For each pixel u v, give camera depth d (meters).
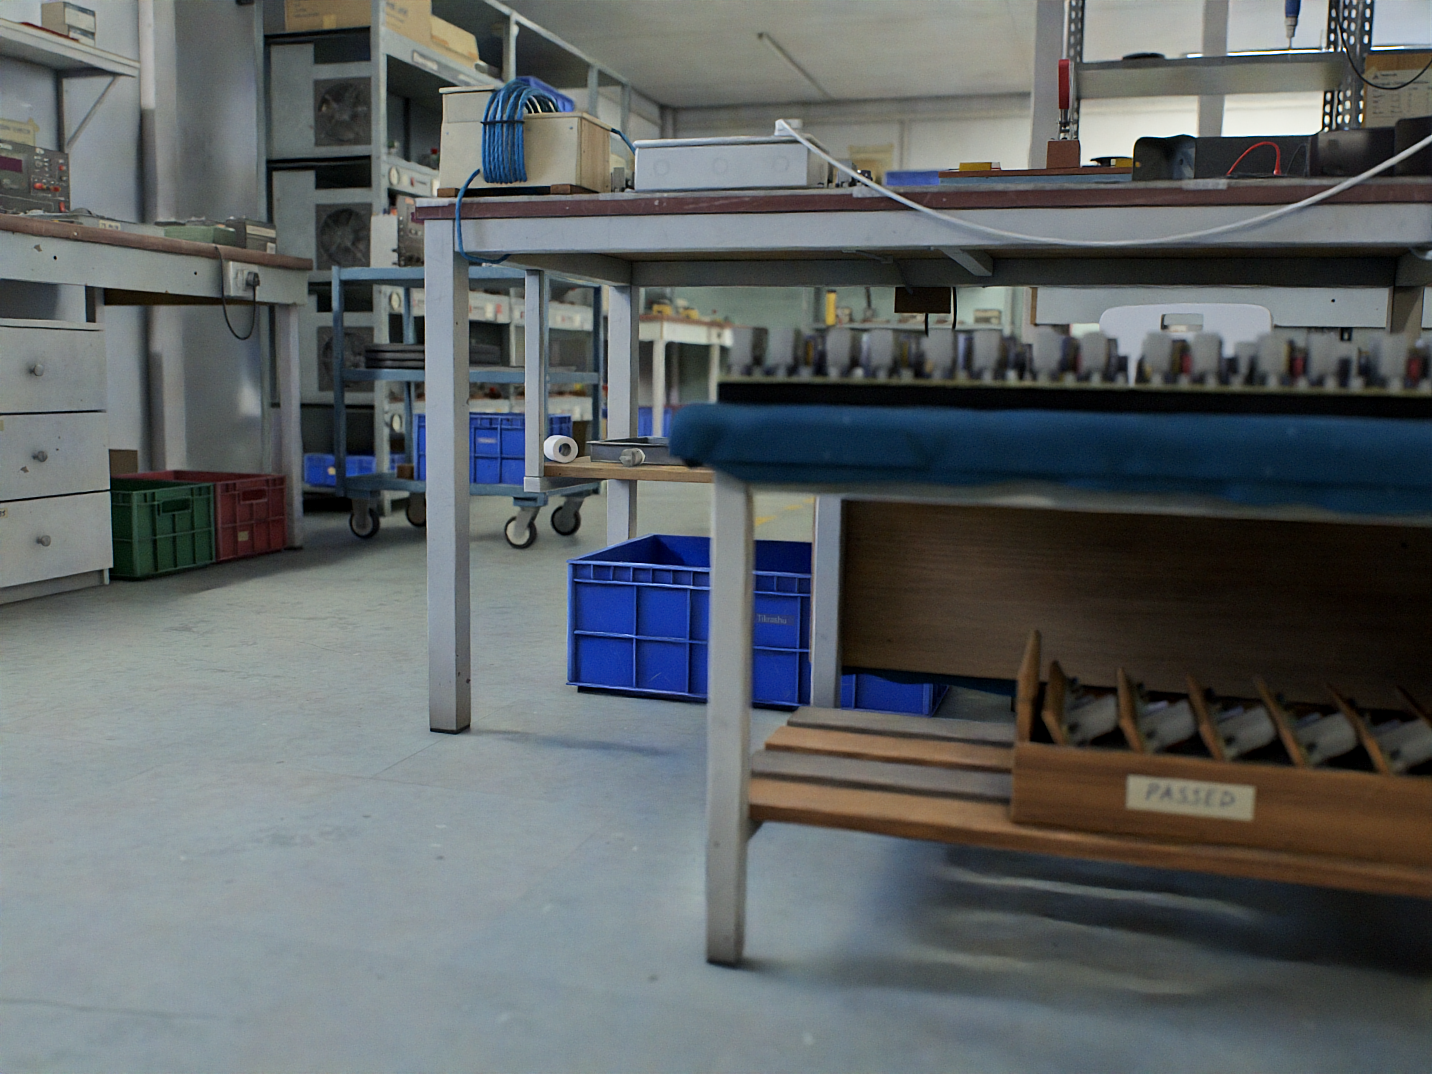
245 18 4.660
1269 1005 1.110
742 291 8.887
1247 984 1.149
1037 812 1.129
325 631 2.629
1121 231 1.554
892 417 1.054
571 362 7.618
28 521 2.878
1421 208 1.456
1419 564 1.357
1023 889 1.360
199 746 1.817
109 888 1.316
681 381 9.090
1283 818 1.073
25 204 3.263
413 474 4.191
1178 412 1.007
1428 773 1.090
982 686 1.520
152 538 3.218
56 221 2.818
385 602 2.968
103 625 2.646
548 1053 1.015
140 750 1.792
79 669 2.260
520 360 6.971
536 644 2.542
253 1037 1.028
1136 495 1.019
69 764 1.722
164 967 1.145
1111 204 1.549
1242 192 1.505
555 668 2.339
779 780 1.277
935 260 2.302
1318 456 0.956
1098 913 1.300
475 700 2.102
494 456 3.926
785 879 1.377
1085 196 1.556
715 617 1.133
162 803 1.576
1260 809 1.077
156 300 3.863
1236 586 1.414
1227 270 2.162
